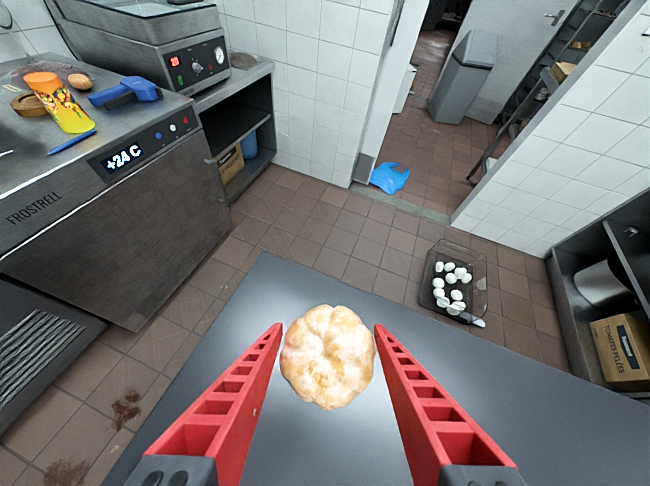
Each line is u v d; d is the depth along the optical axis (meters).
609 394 0.381
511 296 1.509
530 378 0.381
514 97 2.822
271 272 0.441
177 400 0.312
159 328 1.159
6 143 0.603
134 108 0.768
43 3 0.890
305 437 0.305
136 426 0.937
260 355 0.110
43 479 0.827
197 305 1.246
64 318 0.852
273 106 1.615
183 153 0.901
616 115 1.040
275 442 0.299
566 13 2.159
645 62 0.904
